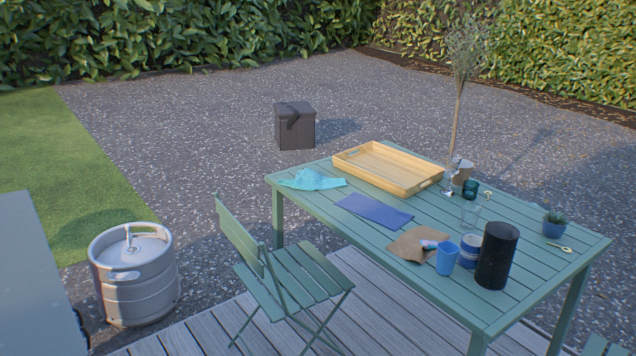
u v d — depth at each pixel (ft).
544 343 7.091
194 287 8.041
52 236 9.291
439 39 24.569
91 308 7.495
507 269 4.461
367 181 6.680
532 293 4.560
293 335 7.085
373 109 17.627
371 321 7.407
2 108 16.366
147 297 6.929
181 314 7.438
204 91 19.142
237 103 17.782
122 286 6.723
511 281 4.725
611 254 9.344
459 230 5.580
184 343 6.872
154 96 18.282
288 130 13.427
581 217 10.663
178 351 6.731
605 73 18.369
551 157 13.869
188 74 21.648
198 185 11.516
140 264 6.660
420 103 18.542
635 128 16.546
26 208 4.678
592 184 12.268
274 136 14.568
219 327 7.185
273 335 7.072
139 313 6.983
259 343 6.918
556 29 19.722
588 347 5.139
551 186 12.083
